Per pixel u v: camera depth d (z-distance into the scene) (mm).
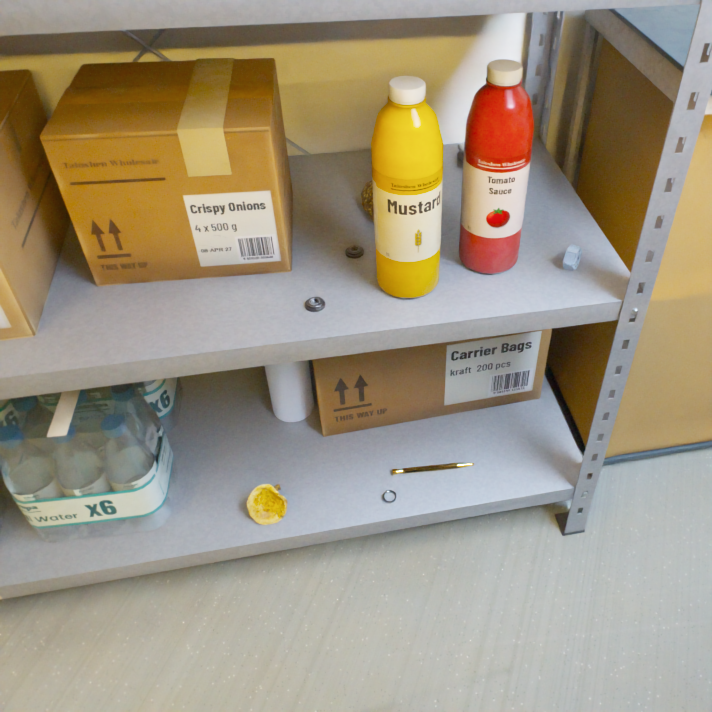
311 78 1095
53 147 753
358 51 1084
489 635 1097
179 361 795
